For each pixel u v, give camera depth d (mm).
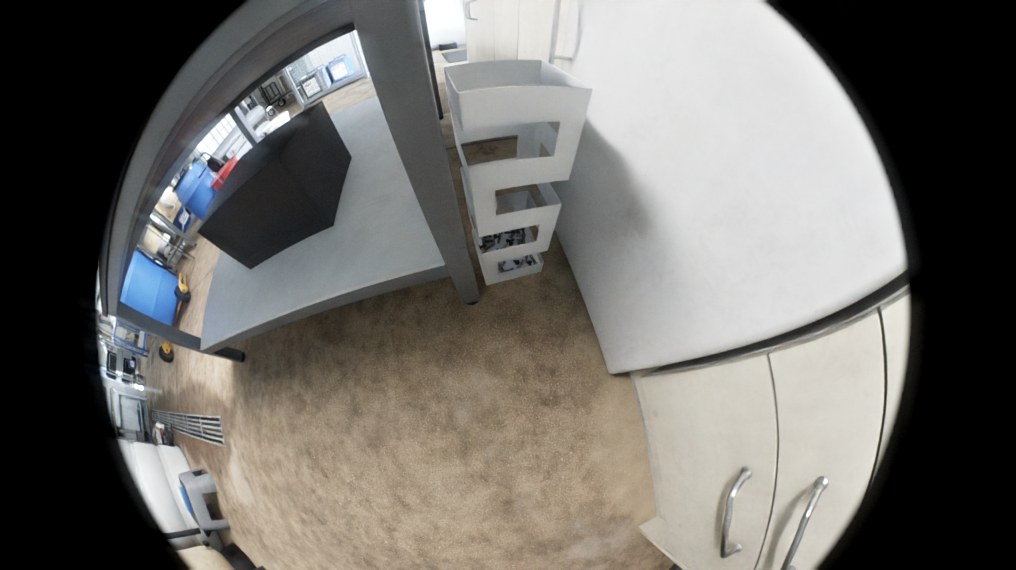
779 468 85
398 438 498
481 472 476
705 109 107
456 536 411
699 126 126
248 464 402
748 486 122
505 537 413
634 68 150
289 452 452
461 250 365
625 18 95
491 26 443
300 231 384
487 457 489
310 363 550
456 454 490
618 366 450
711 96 91
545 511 439
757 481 111
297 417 494
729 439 177
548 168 296
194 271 709
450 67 212
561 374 552
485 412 524
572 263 571
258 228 308
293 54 249
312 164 318
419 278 411
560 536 410
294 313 377
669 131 166
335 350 565
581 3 118
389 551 375
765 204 96
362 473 459
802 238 69
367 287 386
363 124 581
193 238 867
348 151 478
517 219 396
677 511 259
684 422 274
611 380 544
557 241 669
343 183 461
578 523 422
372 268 381
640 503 428
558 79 218
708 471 205
